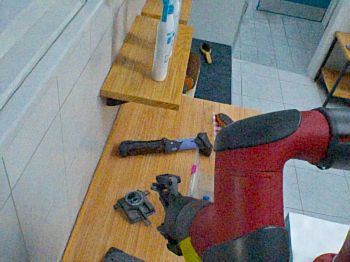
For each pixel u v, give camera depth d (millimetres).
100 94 1010
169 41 980
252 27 4398
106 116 1164
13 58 507
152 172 1254
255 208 397
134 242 1046
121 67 1084
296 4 4731
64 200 843
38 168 627
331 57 3533
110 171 1226
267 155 403
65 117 726
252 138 405
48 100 611
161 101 996
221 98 1892
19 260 620
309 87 3577
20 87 481
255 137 405
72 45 589
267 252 389
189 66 1847
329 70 3572
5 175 500
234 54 3819
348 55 2988
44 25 588
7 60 501
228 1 2276
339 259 986
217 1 2283
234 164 407
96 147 1099
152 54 1169
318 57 3548
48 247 784
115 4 978
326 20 4720
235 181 405
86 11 674
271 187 403
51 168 699
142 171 1249
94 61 871
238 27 2388
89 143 992
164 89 1038
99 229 1058
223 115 1532
